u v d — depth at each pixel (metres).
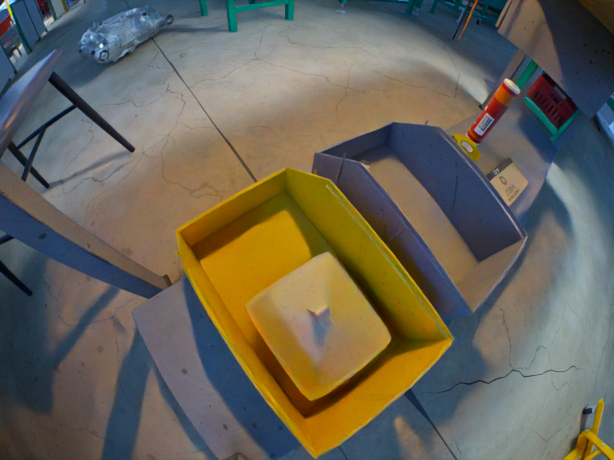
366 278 0.379
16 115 0.206
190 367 0.351
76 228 0.253
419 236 0.295
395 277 0.301
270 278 0.410
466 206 0.417
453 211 0.455
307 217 0.456
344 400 0.302
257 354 0.363
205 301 0.260
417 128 0.432
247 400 0.339
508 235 0.349
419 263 0.320
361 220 0.301
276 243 0.434
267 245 0.432
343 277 0.353
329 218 0.378
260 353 0.364
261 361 0.357
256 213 0.454
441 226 0.467
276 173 0.413
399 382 0.247
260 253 0.426
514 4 0.287
